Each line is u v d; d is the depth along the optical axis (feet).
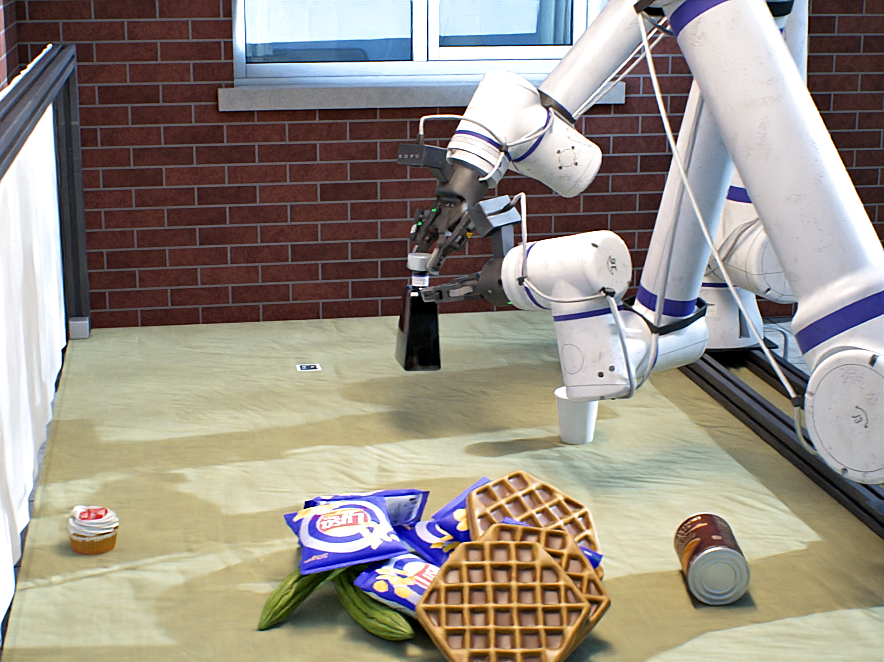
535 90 7.919
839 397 5.702
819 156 5.861
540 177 8.094
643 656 5.535
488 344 9.778
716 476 7.391
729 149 6.062
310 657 5.523
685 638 5.678
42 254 8.359
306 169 18.361
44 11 17.317
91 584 6.137
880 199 19.939
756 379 9.016
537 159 7.978
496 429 8.093
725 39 5.975
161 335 9.979
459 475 7.401
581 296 6.921
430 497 7.110
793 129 5.875
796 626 5.775
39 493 7.139
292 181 18.363
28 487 7.112
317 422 8.202
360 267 18.792
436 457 7.656
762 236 8.351
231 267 18.476
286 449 7.769
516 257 7.168
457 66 18.709
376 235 18.732
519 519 6.109
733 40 5.964
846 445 5.713
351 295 18.857
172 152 17.997
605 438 7.951
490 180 7.874
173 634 5.700
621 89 18.731
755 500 7.075
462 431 8.059
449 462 7.584
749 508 6.976
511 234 7.351
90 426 8.121
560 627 5.435
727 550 5.889
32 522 6.784
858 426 5.657
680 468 7.503
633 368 7.054
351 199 18.560
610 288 6.886
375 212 18.658
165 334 10.004
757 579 6.201
